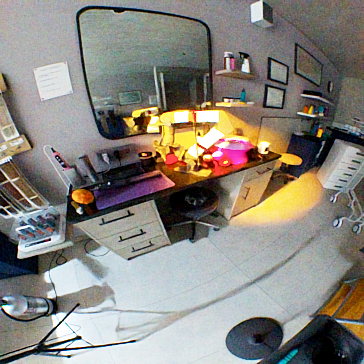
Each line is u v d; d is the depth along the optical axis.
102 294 0.742
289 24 0.488
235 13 0.373
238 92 0.951
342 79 1.550
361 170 1.282
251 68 0.817
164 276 0.922
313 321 0.179
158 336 0.468
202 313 0.639
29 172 0.638
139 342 0.411
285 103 1.274
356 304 0.306
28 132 0.512
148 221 0.796
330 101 1.341
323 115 1.506
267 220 1.355
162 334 0.484
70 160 0.748
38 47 0.231
